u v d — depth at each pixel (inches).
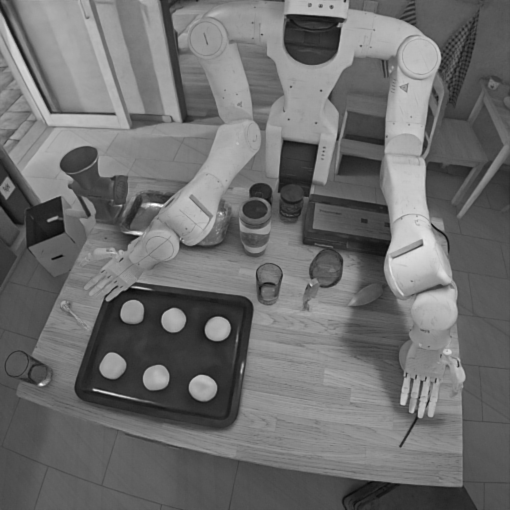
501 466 53.25
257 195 33.94
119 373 29.93
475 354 65.82
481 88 76.96
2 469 53.70
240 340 32.06
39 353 31.58
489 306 71.78
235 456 26.85
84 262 28.72
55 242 68.98
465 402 60.56
